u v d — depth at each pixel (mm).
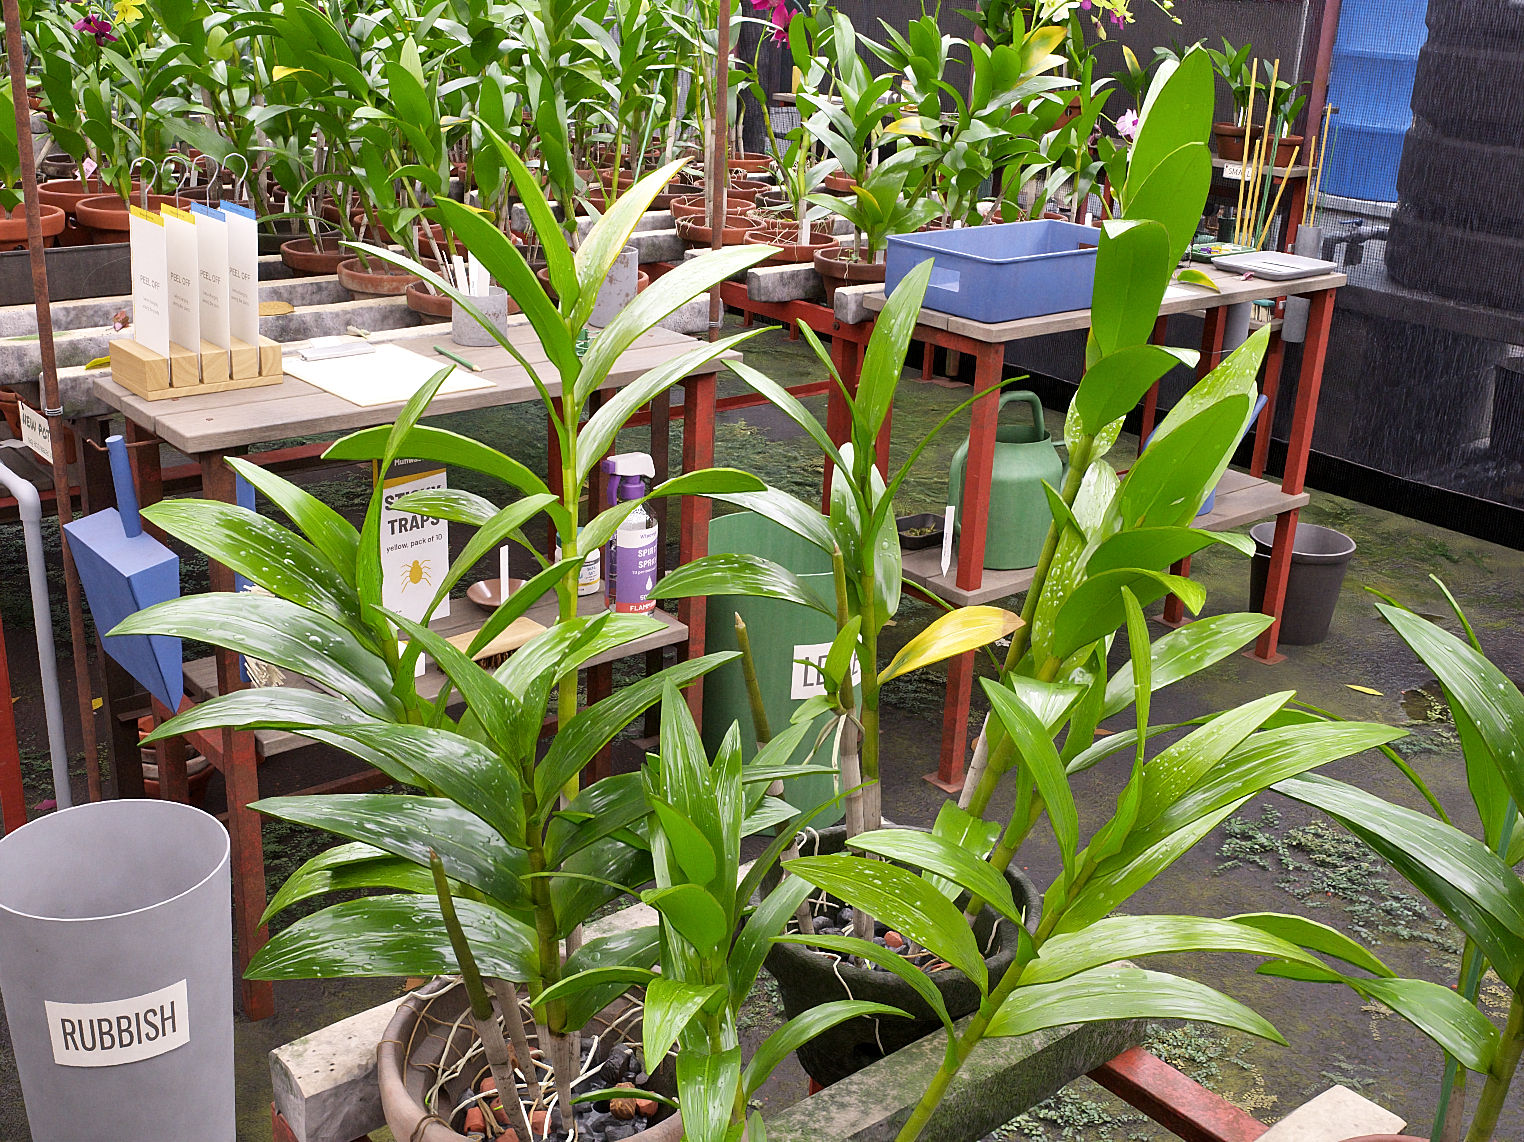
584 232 3352
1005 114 2997
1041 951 613
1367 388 4404
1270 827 2766
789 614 2500
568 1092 825
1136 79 4570
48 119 4749
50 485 3088
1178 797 554
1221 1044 2202
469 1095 858
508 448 4530
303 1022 2156
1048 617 927
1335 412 4489
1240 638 988
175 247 1987
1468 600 3816
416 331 2361
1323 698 3266
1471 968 725
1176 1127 982
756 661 2538
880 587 939
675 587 895
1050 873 2595
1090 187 3337
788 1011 997
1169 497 863
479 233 812
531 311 838
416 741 679
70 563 2071
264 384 2044
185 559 3682
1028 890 1006
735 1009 728
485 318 832
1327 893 2571
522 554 3811
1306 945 783
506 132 2354
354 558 758
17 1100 1988
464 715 817
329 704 791
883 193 2798
